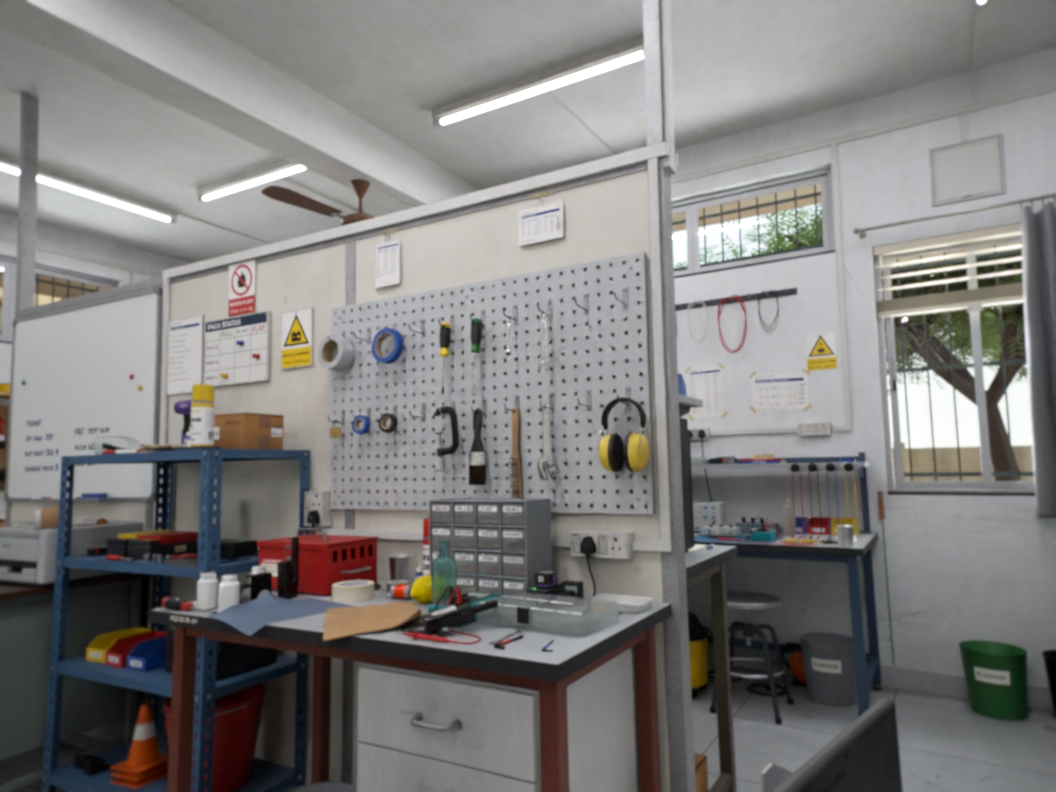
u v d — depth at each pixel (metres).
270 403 2.558
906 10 3.067
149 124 3.908
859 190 3.764
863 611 3.623
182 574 2.120
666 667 1.748
